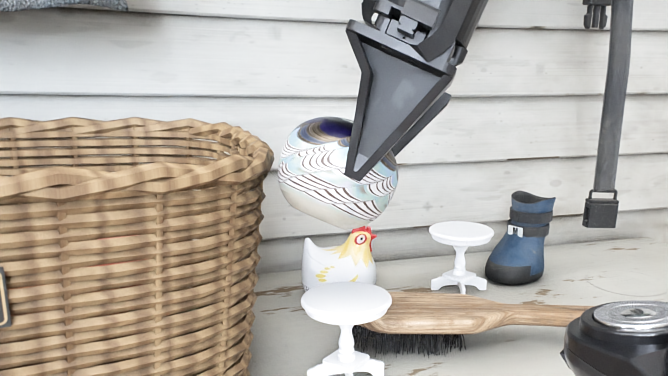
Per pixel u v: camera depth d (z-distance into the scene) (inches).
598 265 29.21
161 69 24.29
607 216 26.80
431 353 20.21
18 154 20.54
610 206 26.72
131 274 13.85
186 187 13.78
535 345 21.06
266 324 22.17
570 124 31.26
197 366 15.48
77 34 23.22
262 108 26.07
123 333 14.18
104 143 21.31
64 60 23.19
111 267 13.57
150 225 13.72
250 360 19.64
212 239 14.69
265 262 27.57
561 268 28.66
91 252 13.32
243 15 24.80
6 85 22.72
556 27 29.58
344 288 18.54
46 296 13.22
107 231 13.35
